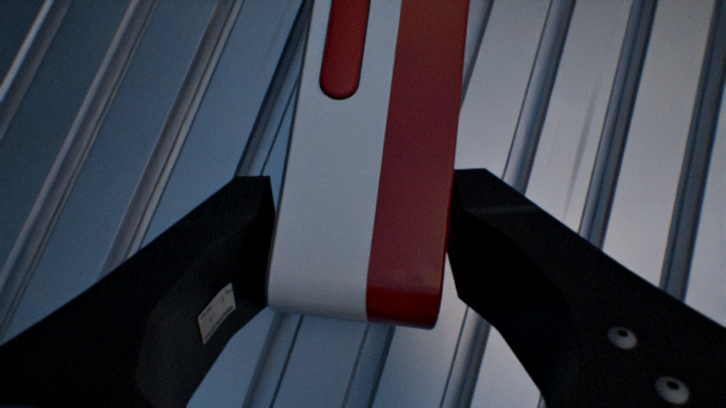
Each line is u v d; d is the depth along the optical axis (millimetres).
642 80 212
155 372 83
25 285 201
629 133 207
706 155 207
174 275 92
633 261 196
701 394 66
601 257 92
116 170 200
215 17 216
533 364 98
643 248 197
